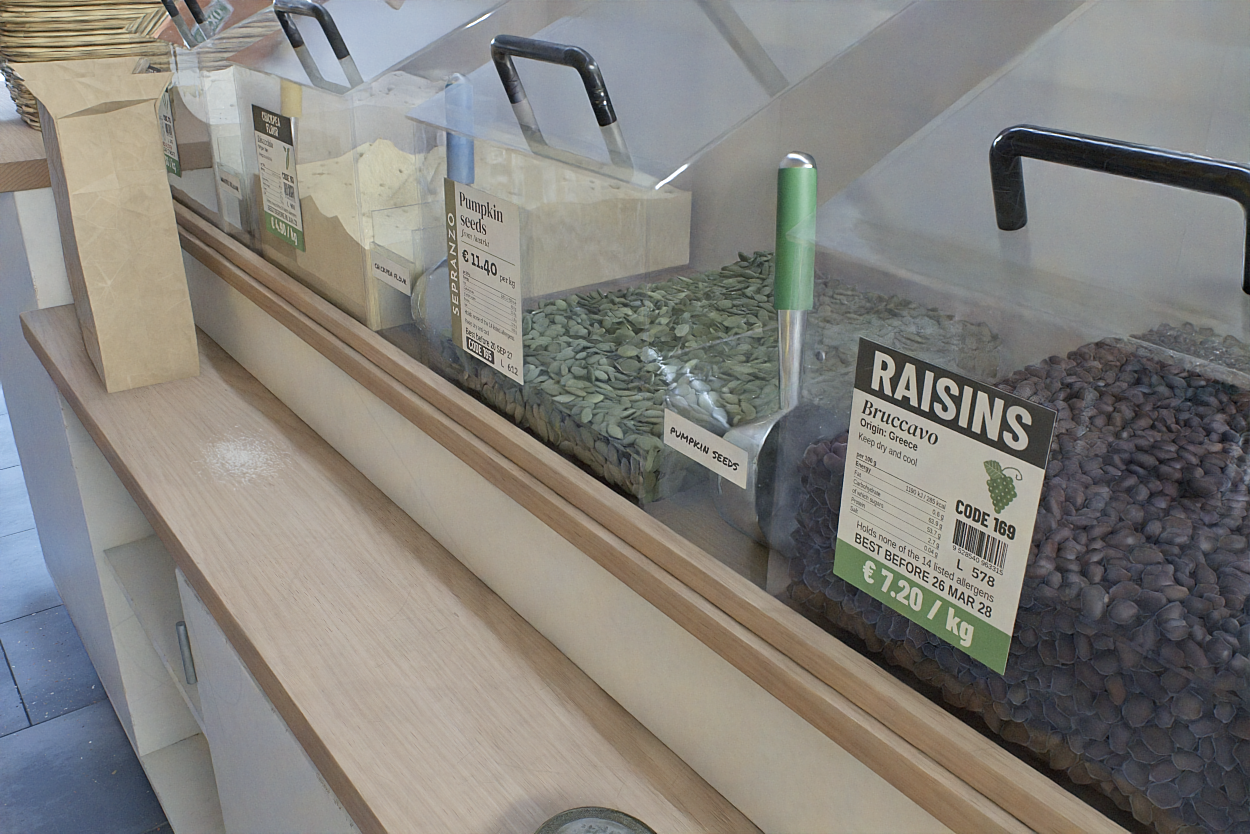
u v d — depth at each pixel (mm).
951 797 372
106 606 1257
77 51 1134
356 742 532
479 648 602
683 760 523
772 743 460
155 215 880
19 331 1283
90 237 858
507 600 638
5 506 2127
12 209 1086
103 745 1523
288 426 857
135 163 864
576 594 568
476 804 496
